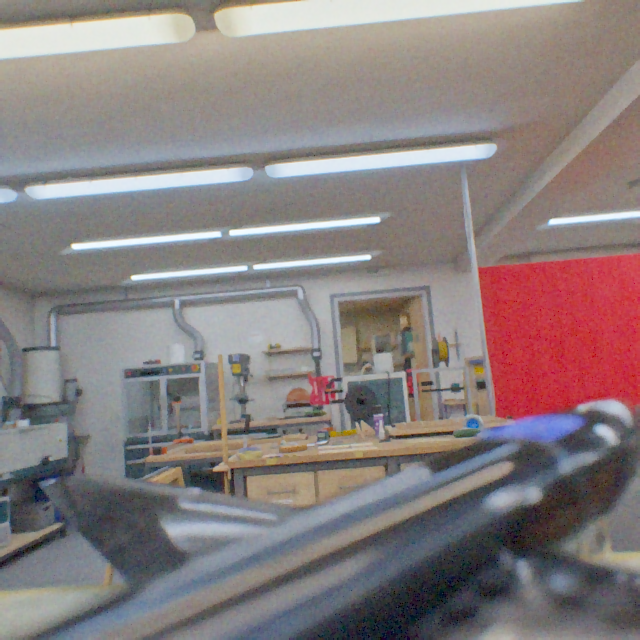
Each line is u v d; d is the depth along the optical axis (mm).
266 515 655
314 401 4657
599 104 2639
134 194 3324
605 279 3623
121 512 846
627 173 3673
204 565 355
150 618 296
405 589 348
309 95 2363
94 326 6031
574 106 2666
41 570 3922
